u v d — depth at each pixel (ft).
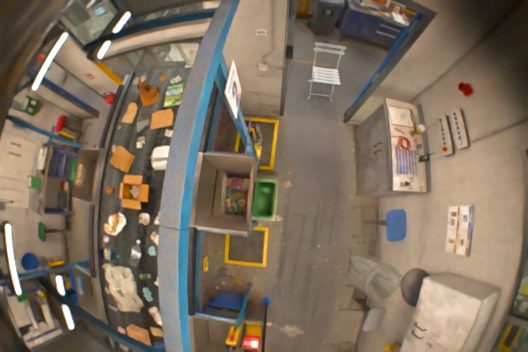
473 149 3.143
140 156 5.695
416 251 5.066
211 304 5.710
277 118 8.963
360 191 7.647
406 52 3.723
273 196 5.499
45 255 5.774
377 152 6.395
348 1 7.126
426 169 5.120
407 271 4.826
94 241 5.000
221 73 1.754
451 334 1.809
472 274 2.518
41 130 3.374
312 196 8.338
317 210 8.233
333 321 7.281
